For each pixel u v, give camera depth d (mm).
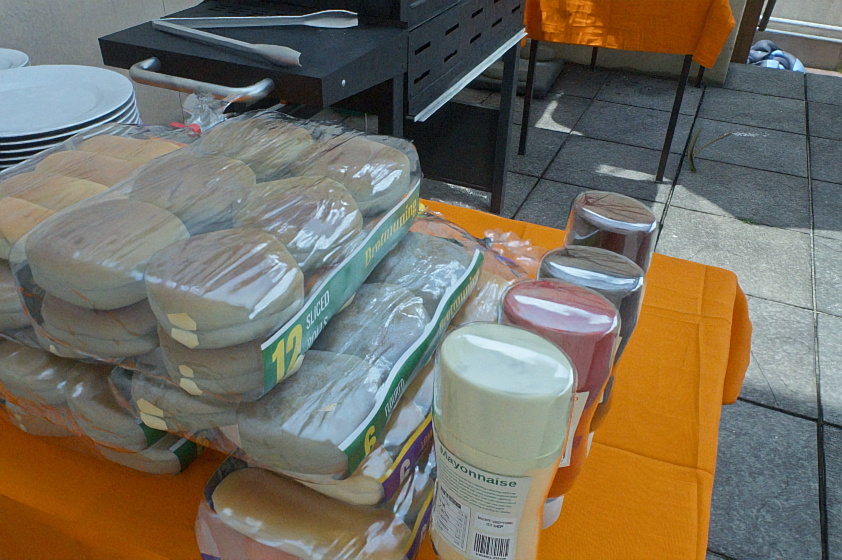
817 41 6614
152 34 1266
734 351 912
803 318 1947
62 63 2276
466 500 412
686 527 549
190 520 549
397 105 1393
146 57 1215
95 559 554
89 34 2343
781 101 3381
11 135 855
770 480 1477
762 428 1600
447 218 951
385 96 1373
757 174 2704
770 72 3744
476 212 959
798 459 1526
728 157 2830
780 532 1372
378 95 1378
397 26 1342
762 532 1371
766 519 1396
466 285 618
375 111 1459
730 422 1613
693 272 853
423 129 2364
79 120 901
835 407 1661
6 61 1155
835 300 2022
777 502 1431
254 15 1390
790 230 2358
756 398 1680
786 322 1931
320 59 1167
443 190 2535
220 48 1205
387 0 1314
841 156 2862
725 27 2194
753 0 3693
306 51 1202
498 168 2307
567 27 2446
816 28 6522
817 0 6450
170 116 2793
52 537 569
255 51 1147
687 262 867
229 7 1437
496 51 1831
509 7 1886
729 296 811
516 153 2814
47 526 557
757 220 2405
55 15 2209
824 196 2564
